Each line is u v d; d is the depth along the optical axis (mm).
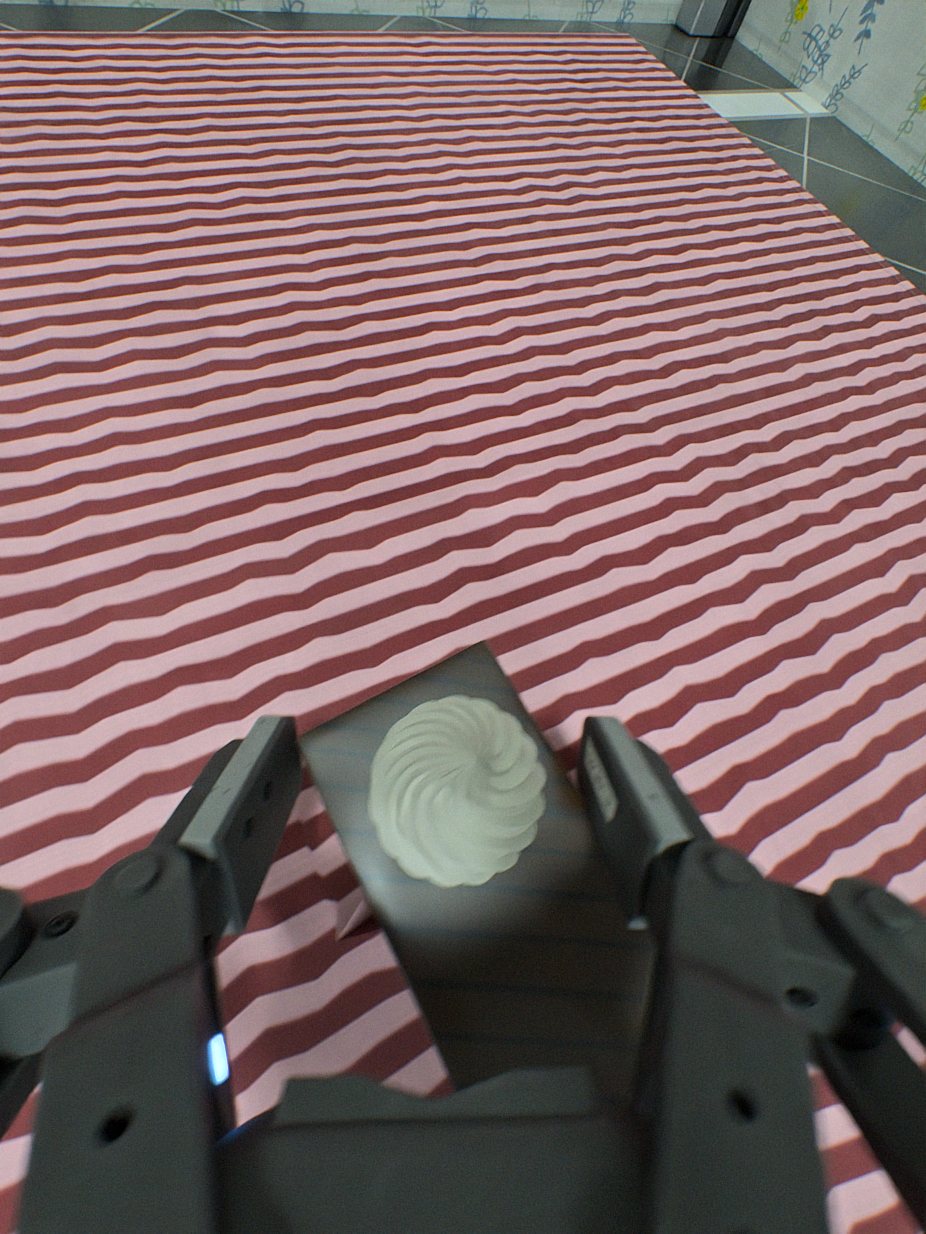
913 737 172
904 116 371
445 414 203
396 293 231
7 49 269
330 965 120
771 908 62
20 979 56
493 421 206
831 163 367
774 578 192
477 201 274
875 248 321
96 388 183
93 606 149
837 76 397
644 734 158
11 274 201
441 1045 85
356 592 164
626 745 95
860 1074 61
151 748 135
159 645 147
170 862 66
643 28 428
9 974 57
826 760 163
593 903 98
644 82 377
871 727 171
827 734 167
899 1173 54
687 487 206
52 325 193
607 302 252
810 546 202
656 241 284
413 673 153
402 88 316
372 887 94
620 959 95
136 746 135
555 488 194
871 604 194
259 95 287
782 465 220
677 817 78
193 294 211
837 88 400
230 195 244
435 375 212
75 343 191
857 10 374
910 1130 56
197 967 54
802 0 401
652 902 77
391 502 179
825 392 247
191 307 208
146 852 68
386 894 93
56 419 175
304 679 148
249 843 82
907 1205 53
